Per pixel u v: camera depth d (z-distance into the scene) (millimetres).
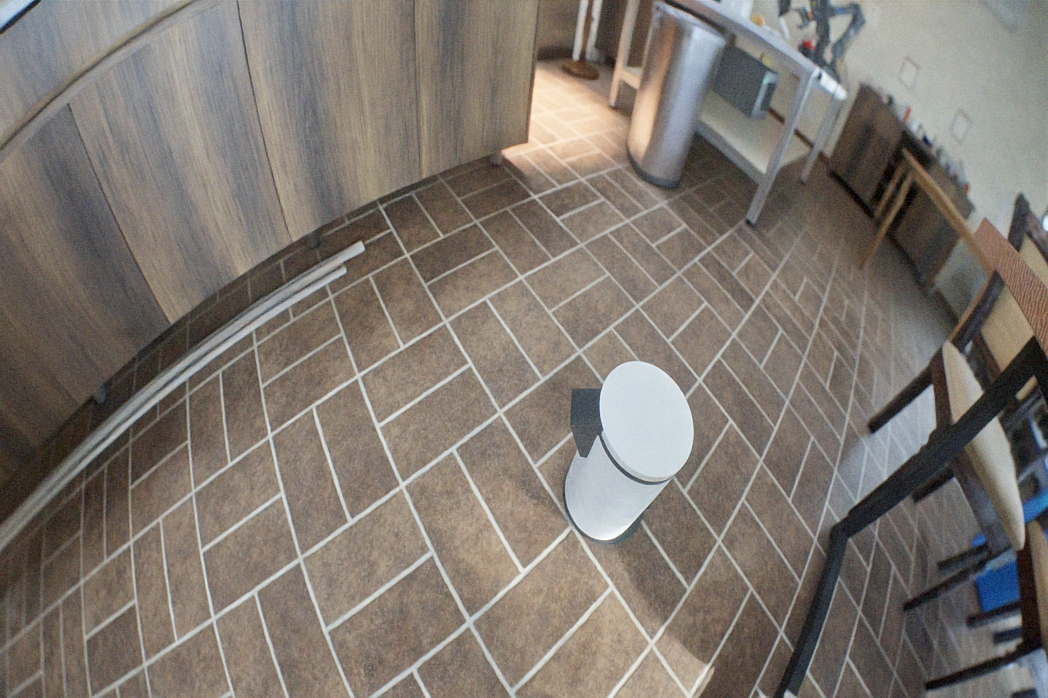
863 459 865
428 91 928
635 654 581
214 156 589
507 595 623
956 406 424
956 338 535
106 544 424
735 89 1814
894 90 1791
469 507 703
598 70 2411
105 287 464
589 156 1540
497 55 995
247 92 575
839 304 1324
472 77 992
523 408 837
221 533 560
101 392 580
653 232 1288
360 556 615
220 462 638
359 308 928
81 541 387
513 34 979
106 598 364
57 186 263
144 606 407
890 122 1754
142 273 553
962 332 509
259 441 688
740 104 1829
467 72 970
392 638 549
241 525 583
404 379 835
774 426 895
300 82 662
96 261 419
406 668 526
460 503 704
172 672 370
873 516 578
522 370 891
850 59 2082
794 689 478
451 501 704
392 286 983
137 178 443
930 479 705
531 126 1637
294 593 547
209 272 723
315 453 704
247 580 530
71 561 347
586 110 1864
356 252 1037
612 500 564
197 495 582
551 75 2154
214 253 711
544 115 1735
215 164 601
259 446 682
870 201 2299
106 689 264
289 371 796
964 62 1007
